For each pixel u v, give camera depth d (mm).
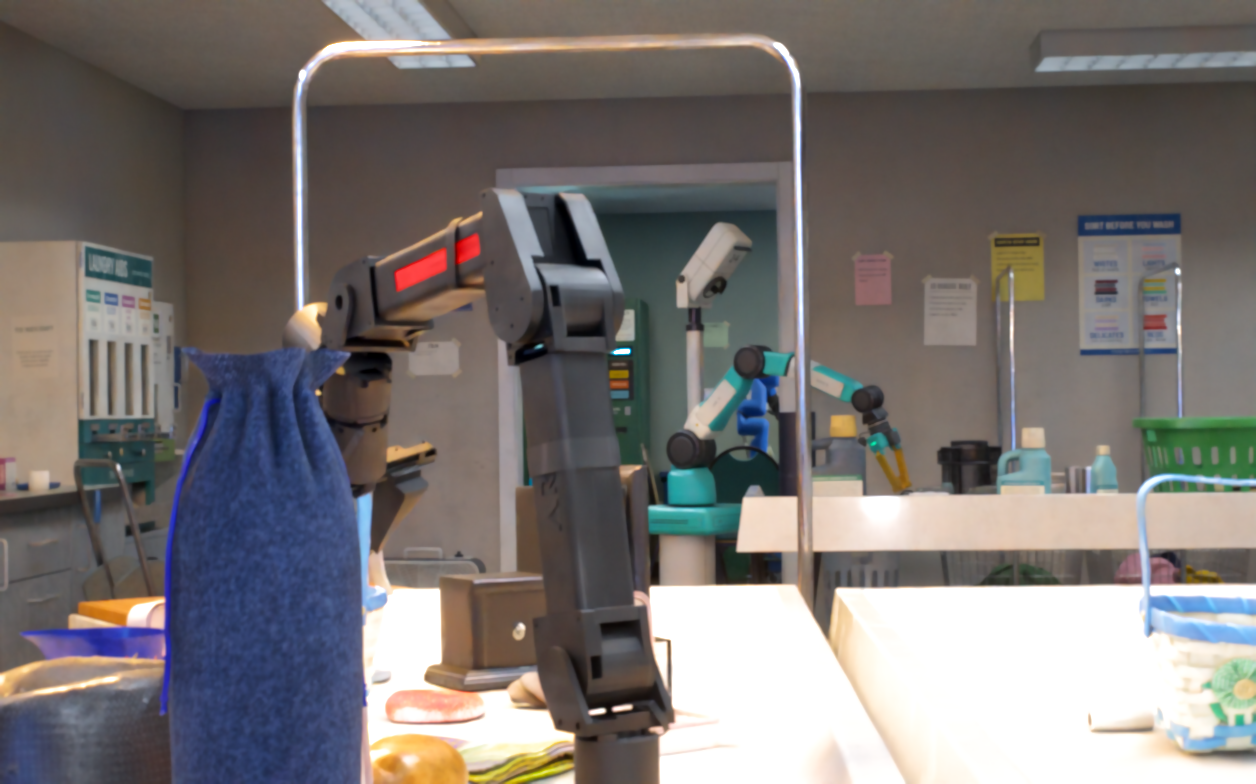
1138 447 7841
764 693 1811
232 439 1016
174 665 1014
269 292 8151
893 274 7933
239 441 1017
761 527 4947
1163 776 1509
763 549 4938
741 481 9731
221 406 1027
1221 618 1694
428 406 8088
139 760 1266
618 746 1310
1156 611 1598
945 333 7910
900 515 4922
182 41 6691
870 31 6678
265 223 8156
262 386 1022
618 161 8034
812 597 2634
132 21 6339
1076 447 7862
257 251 8157
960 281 7906
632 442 11987
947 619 2218
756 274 12725
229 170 8172
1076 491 5489
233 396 1024
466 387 8075
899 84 7793
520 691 1892
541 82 7630
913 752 1406
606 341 1379
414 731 1769
